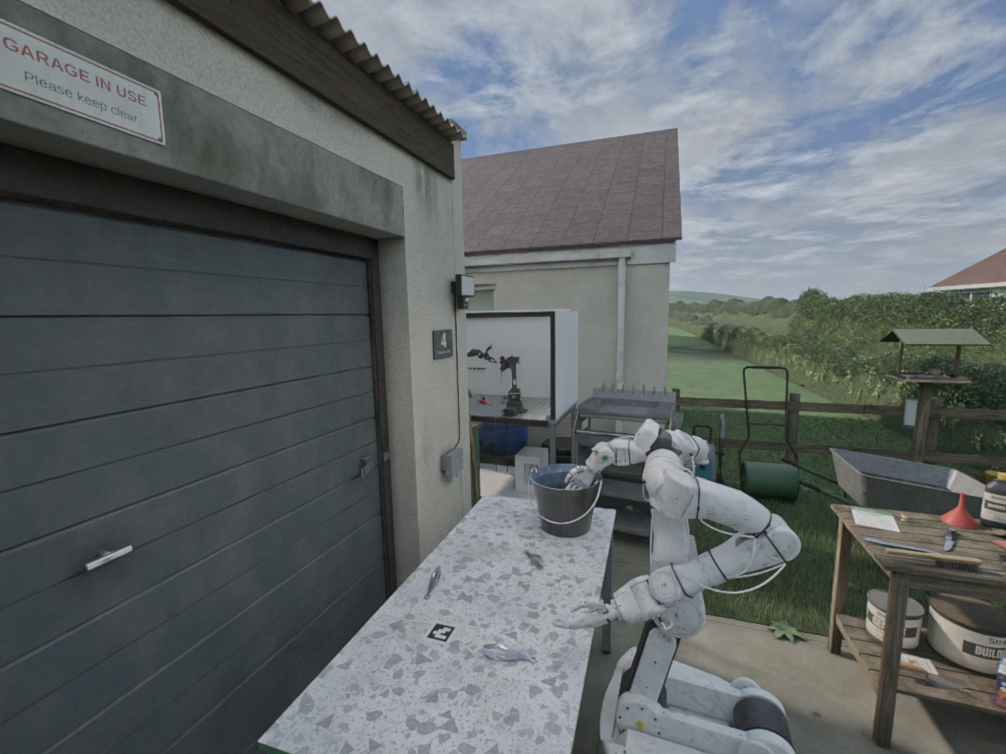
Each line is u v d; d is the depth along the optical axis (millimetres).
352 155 1670
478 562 1729
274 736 1023
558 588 1556
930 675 1792
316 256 1742
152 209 1156
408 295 2068
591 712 1907
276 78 1336
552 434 3324
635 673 1451
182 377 1266
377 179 1819
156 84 1023
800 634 2318
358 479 2028
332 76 1526
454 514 2613
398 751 982
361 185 1725
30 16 818
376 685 1160
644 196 5222
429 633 1346
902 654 1901
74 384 1033
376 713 1078
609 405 3525
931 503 2721
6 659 937
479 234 5283
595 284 4604
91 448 1067
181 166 1082
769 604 2582
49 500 996
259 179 1290
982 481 3700
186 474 1285
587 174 6315
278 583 1612
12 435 938
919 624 1910
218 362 1368
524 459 3681
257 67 1273
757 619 2435
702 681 1518
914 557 1685
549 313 3204
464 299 2490
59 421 1009
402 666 1221
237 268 1420
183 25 1076
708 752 1350
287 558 1649
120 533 1130
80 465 1048
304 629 1741
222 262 1371
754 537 1088
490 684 1156
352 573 2008
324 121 1528
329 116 1550
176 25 1061
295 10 1357
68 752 1042
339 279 1870
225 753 1430
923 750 1718
